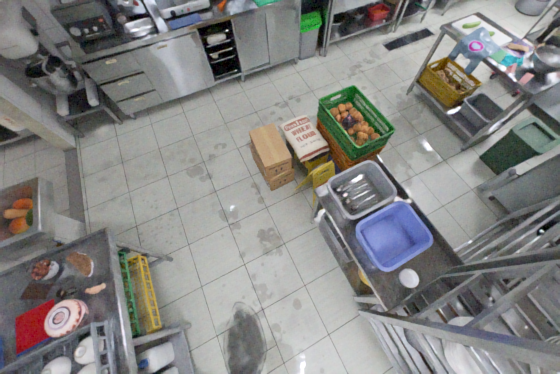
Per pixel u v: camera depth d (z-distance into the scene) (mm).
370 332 1839
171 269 2039
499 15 3793
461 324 972
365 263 1366
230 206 2302
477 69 3212
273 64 3016
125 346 1053
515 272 994
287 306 1917
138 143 2633
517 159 2218
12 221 1405
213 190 2379
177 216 2254
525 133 2162
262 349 1786
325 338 1820
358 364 1748
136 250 1579
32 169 2477
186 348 1623
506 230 2209
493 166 2460
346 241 1422
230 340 1810
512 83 1926
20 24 1850
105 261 1231
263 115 2825
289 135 2145
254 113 2839
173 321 1865
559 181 1747
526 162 2548
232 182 2420
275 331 1839
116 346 1066
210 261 2071
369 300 1541
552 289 799
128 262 1662
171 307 1909
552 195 1822
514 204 2111
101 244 1270
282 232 2190
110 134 2687
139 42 2109
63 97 2446
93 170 2475
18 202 1447
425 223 1436
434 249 1404
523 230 1770
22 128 2513
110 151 2583
